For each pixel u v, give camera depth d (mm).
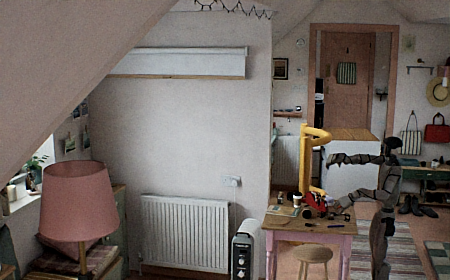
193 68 3736
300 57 6090
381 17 5751
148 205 4020
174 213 3986
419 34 5688
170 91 3861
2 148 1405
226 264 3982
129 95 3949
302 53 6073
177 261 4075
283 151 6309
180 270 4192
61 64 1208
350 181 5991
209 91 3788
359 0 5766
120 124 4025
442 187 5885
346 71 8638
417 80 5815
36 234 3356
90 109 4059
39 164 3620
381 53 8460
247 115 3761
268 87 3675
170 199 3959
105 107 4023
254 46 3630
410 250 4633
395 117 5978
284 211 3589
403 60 5802
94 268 3238
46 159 3595
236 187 3913
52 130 1675
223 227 3908
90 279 2050
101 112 4041
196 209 3926
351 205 3429
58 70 1228
